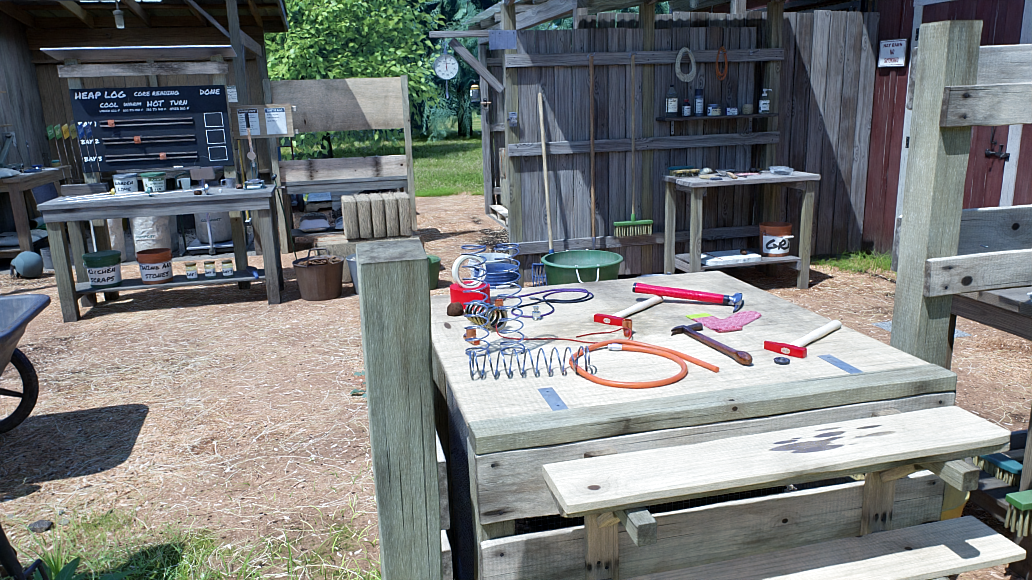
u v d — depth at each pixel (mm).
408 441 1071
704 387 1556
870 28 6318
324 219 8096
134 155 5967
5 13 8817
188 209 5590
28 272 7020
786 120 6338
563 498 1217
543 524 1976
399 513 1108
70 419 3845
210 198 5598
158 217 7654
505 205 9699
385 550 1125
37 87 9587
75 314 5599
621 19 5830
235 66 7378
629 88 5795
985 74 1791
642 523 1210
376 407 1042
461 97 27537
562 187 5856
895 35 6159
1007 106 1698
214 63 5942
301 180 7768
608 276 5029
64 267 5509
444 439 2376
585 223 5967
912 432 1407
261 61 10053
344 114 7716
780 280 6128
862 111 6479
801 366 1655
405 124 7837
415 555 1140
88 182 5962
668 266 6033
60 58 5832
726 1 8596
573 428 1398
